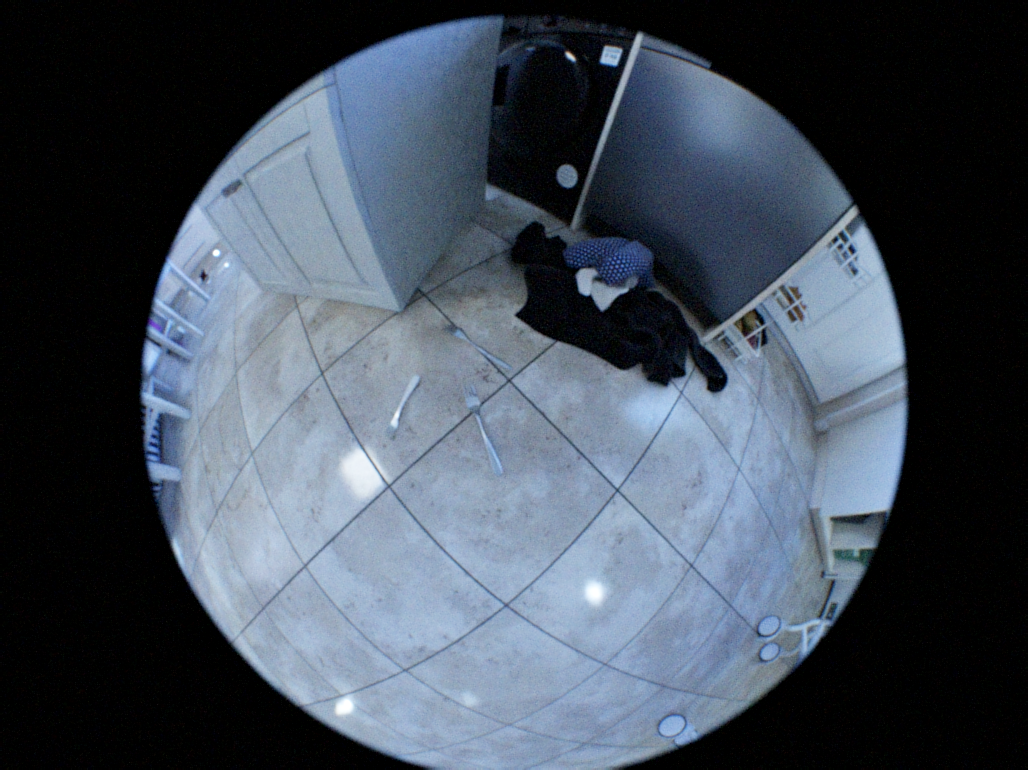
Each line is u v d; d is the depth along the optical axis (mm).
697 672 248
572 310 542
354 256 342
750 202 240
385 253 356
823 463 514
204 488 228
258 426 354
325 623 236
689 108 153
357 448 394
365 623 266
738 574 380
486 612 325
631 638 317
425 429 428
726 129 141
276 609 198
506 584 351
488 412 456
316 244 298
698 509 440
